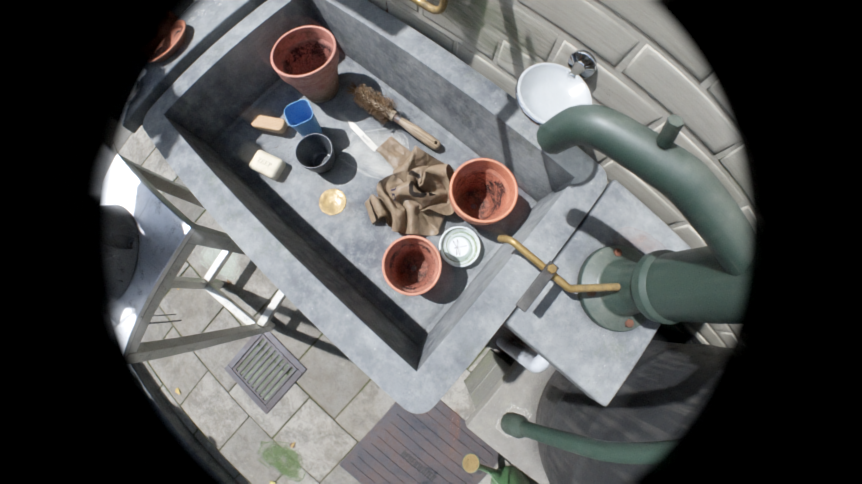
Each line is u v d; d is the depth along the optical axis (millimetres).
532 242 509
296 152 649
